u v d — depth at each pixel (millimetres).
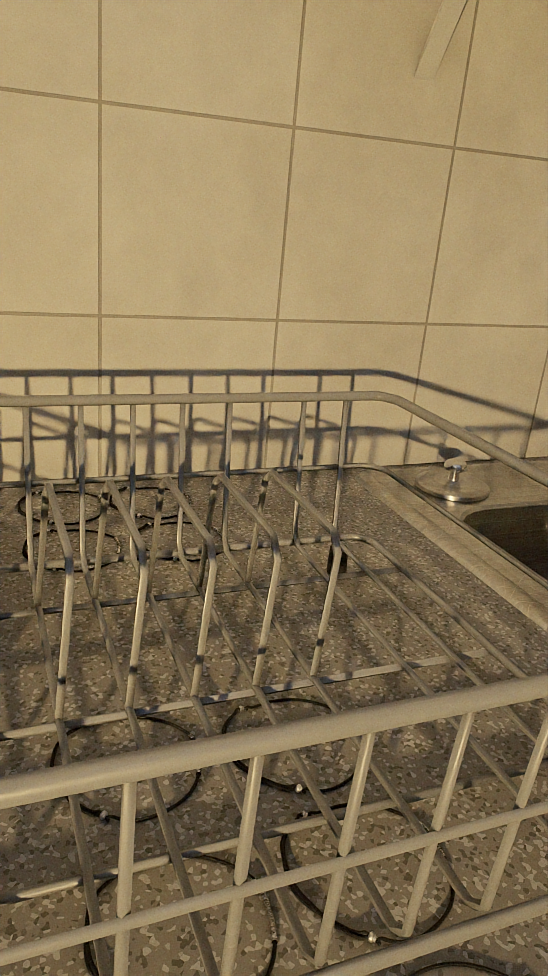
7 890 268
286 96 574
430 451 751
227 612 456
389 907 275
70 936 175
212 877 280
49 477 616
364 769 189
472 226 675
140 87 535
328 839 301
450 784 205
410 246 660
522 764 323
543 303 735
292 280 631
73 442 613
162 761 161
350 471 713
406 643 441
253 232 604
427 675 413
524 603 491
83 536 447
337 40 573
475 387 742
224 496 475
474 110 635
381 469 503
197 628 437
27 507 430
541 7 623
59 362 585
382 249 651
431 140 630
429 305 689
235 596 475
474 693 192
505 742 366
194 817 306
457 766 203
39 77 511
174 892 273
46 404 415
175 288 597
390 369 699
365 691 394
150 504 599
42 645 368
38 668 388
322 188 611
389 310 675
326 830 305
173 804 310
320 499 640
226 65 551
